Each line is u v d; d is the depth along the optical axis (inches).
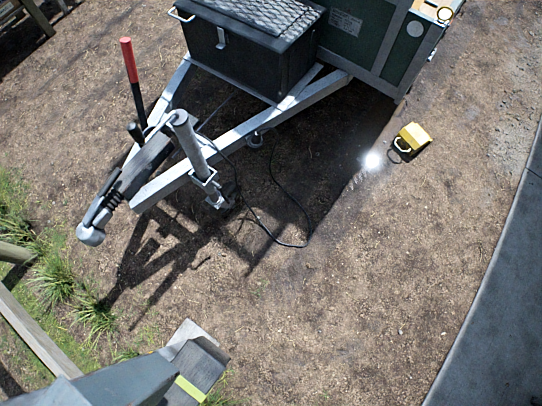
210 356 35.39
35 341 37.12
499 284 53.68
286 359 50.47
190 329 51.60
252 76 42.05
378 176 61.57
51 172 62.52
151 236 57.61
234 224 58.35
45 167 62.97
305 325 52.31
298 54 39.22
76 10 81.10
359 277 54.95
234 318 52.80
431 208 59.23
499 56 73.99
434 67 71.98
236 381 49.24
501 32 77.46
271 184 60.98
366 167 62.25
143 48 74.23
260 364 50.20
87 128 66.09
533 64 73.40
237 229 58.05
